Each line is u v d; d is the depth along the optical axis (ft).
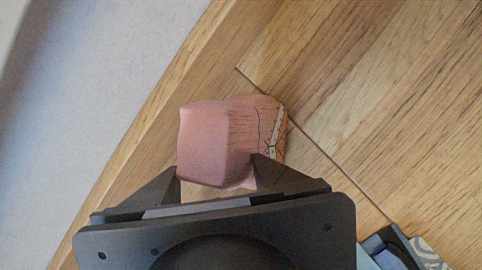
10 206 0.829
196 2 0.759
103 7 0.603
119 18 0.649
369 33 0.742
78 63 0.662
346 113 0.779
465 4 0.607
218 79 0.946
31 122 0.684
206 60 0.839
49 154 0.797
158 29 0.745
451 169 0.633
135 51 0.749
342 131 0.785
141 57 0.776
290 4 0.860
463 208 0.613
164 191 0.551
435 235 0.647
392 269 0.647
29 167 0.778
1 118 0.618
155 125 0.903
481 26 0.590
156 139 0.961
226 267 0.284
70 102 0.725
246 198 0.400
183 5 0.739
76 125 0.792
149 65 0.816
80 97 0.735
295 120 0.857
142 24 0.702
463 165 0.617
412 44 0.683
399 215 0.699
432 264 0.637
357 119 0.763
